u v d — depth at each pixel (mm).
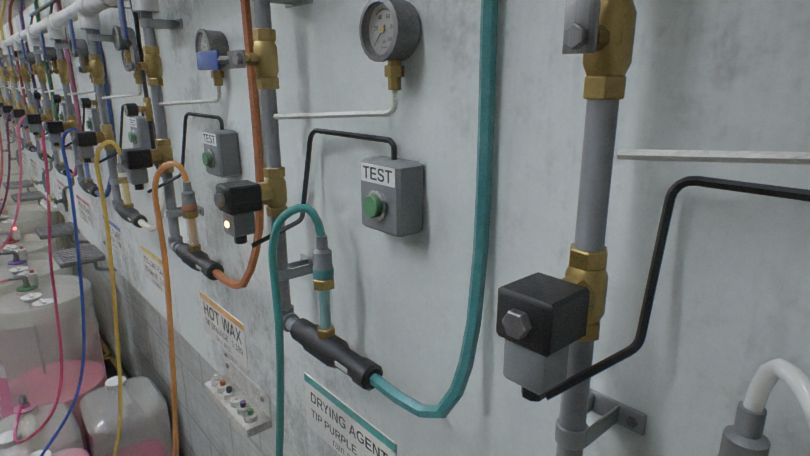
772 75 268
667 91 308
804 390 223
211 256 946
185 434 1986
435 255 488
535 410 430
